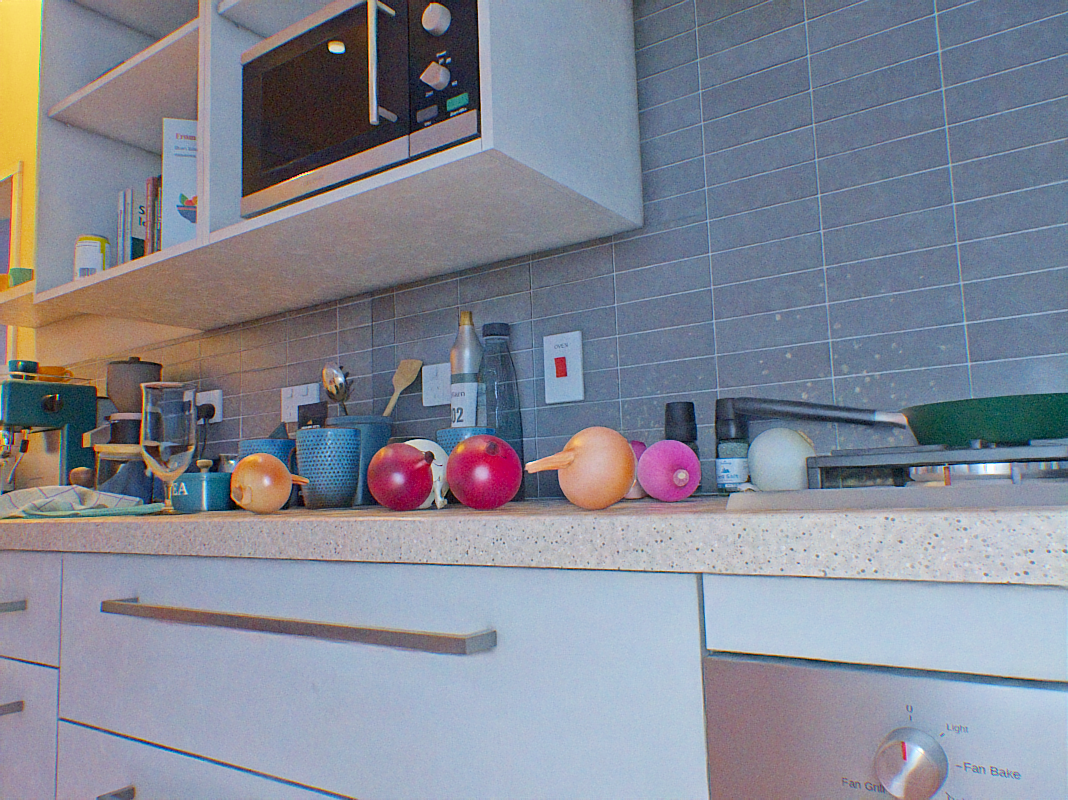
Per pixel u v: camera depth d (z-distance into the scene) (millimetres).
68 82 1732
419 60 1071
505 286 1440
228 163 1341
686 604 579
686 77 1262
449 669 701
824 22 1142
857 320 1088
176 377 2026
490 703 673
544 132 1066
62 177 1703
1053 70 977
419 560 696
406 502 904
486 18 988
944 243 1033
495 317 1449
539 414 1379
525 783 647
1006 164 999
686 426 1121
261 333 1838
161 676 951
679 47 1273
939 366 1028
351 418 1438
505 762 660
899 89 1077
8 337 2586
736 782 541
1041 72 984
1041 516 438
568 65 1135
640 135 1302
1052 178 970
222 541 859
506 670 666
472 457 808
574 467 696
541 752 641
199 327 1925
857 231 1096
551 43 1102
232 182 1344
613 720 606
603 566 592
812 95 1145
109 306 1687
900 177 1071
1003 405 765
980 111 1020
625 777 597
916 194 1057
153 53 1462
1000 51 1011
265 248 1329
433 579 718
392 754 732
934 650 486
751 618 551
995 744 457
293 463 1171
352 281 1555
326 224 1222
